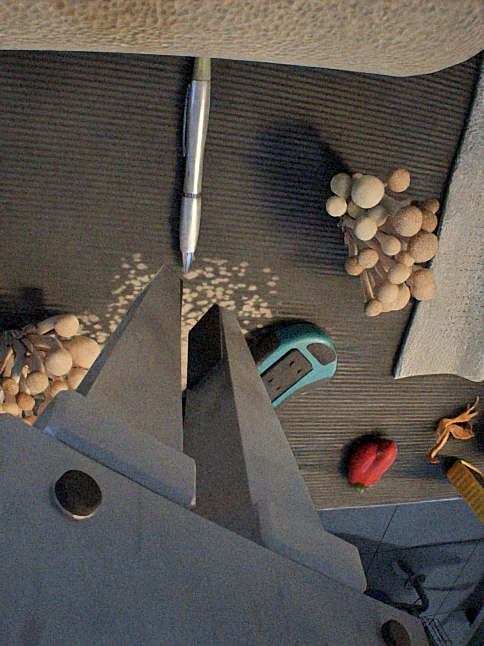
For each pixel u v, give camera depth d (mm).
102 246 365
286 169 370
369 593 1477
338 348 448
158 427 107
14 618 51
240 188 369
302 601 83
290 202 382
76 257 364
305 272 409
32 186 337
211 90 336
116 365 114
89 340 349
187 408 161
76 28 218
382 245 318
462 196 404
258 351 414
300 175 374
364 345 453
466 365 474
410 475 542
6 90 308
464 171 395
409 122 374
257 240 389
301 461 496
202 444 140
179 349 140
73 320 344
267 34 232
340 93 354
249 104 345
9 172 329
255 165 364
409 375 473
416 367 470
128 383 112
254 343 427
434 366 474
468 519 1661
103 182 346
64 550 61
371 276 388
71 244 359
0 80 304
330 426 485
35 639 51
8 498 61
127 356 120
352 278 421
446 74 364
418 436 518
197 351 175
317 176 377
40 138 325
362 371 465
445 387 497
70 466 72
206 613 68
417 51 248
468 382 502
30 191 338
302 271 408
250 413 140
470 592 1891
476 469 554
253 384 156
